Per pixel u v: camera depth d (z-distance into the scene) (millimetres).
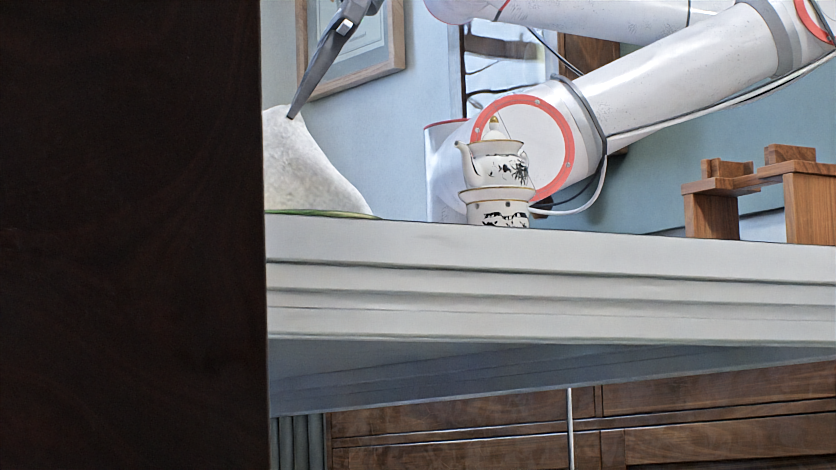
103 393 484
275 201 2066
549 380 2183
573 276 1475
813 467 2585
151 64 503
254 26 523
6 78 479
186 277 502
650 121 2141
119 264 491
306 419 4128
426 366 2386
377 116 4254
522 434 3098
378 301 1384
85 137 490
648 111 2133
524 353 2224
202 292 504
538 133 2077
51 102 485
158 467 490
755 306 1595
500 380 2259
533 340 1484
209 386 501
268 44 4658
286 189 2062
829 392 2559
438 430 3524
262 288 514
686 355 1997
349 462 3505
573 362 2167
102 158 492
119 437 485
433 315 1397
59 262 481
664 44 2162
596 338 1481
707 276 1540
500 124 2069
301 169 2053
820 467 2575
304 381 2624
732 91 2186
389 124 4213
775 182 2937
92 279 486
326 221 1343
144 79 502
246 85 519
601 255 1480
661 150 3462
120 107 497
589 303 1494
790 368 2621
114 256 490
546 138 2079
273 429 4220
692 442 2773
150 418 490
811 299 1618
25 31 483
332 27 2098
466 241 1409
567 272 1461
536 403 3071
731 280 1565
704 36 2163
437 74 4074
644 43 2331
